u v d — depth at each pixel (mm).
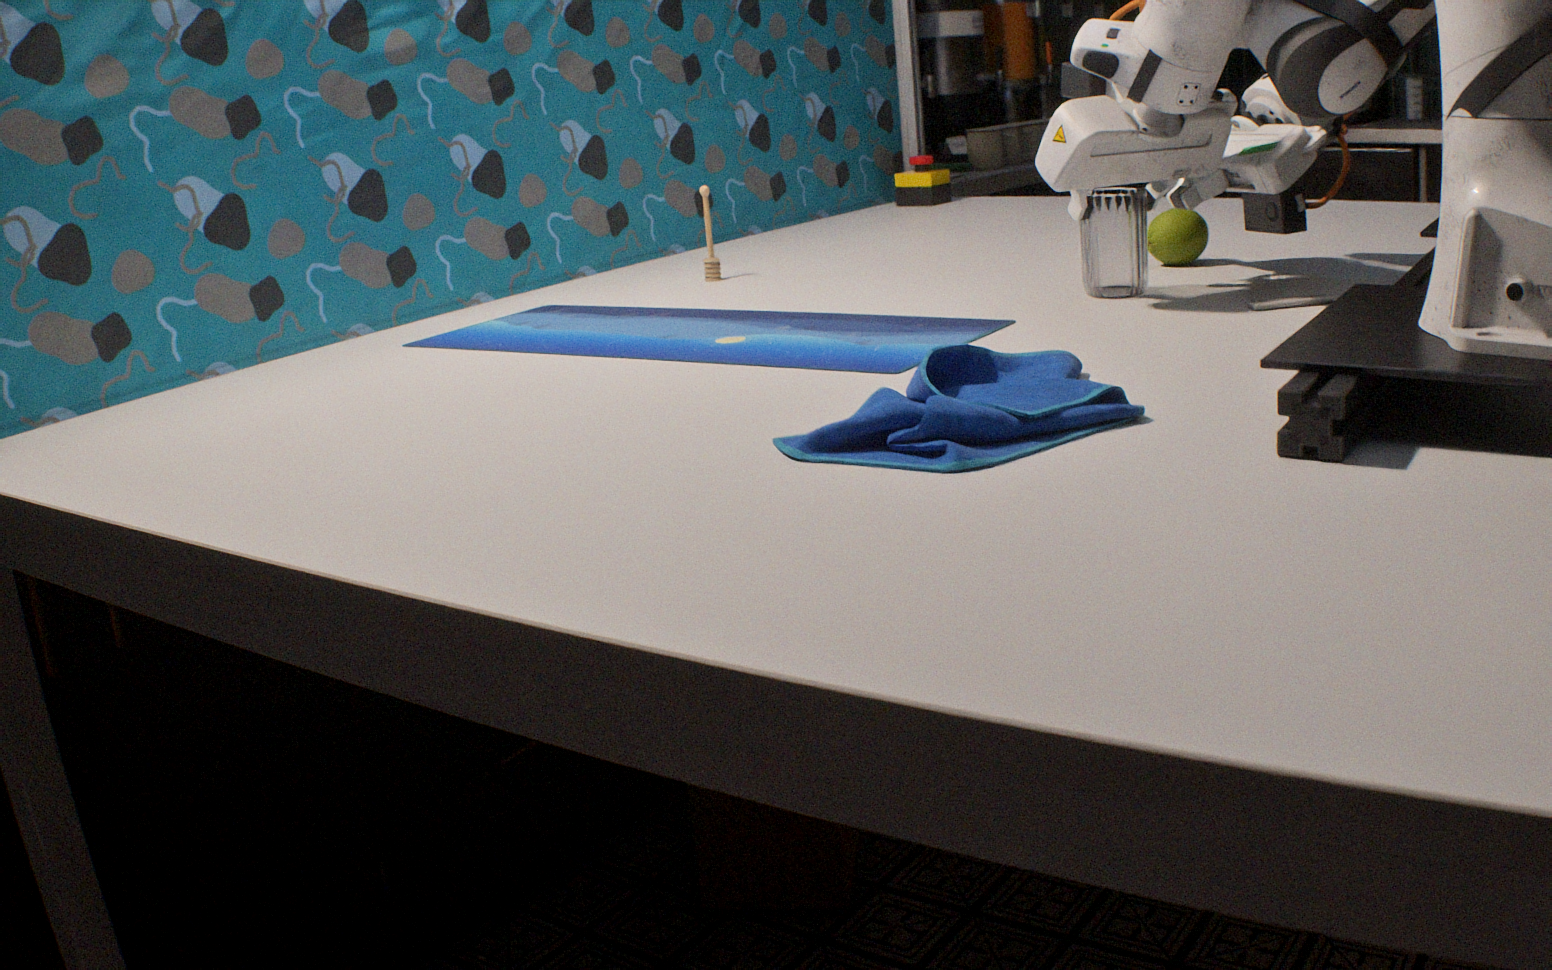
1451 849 414
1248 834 466
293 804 1597
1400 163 3806
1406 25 1057
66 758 1342
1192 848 480
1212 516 692
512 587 676
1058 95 3910
